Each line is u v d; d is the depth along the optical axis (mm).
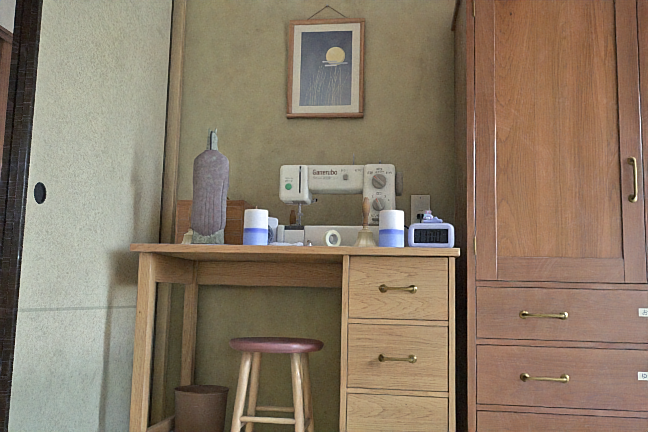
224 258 2243
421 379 1820
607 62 1898
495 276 1857
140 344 1948
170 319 2465
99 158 1951
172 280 2195
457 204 2225
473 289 1859
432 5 2485
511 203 1883
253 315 2424
